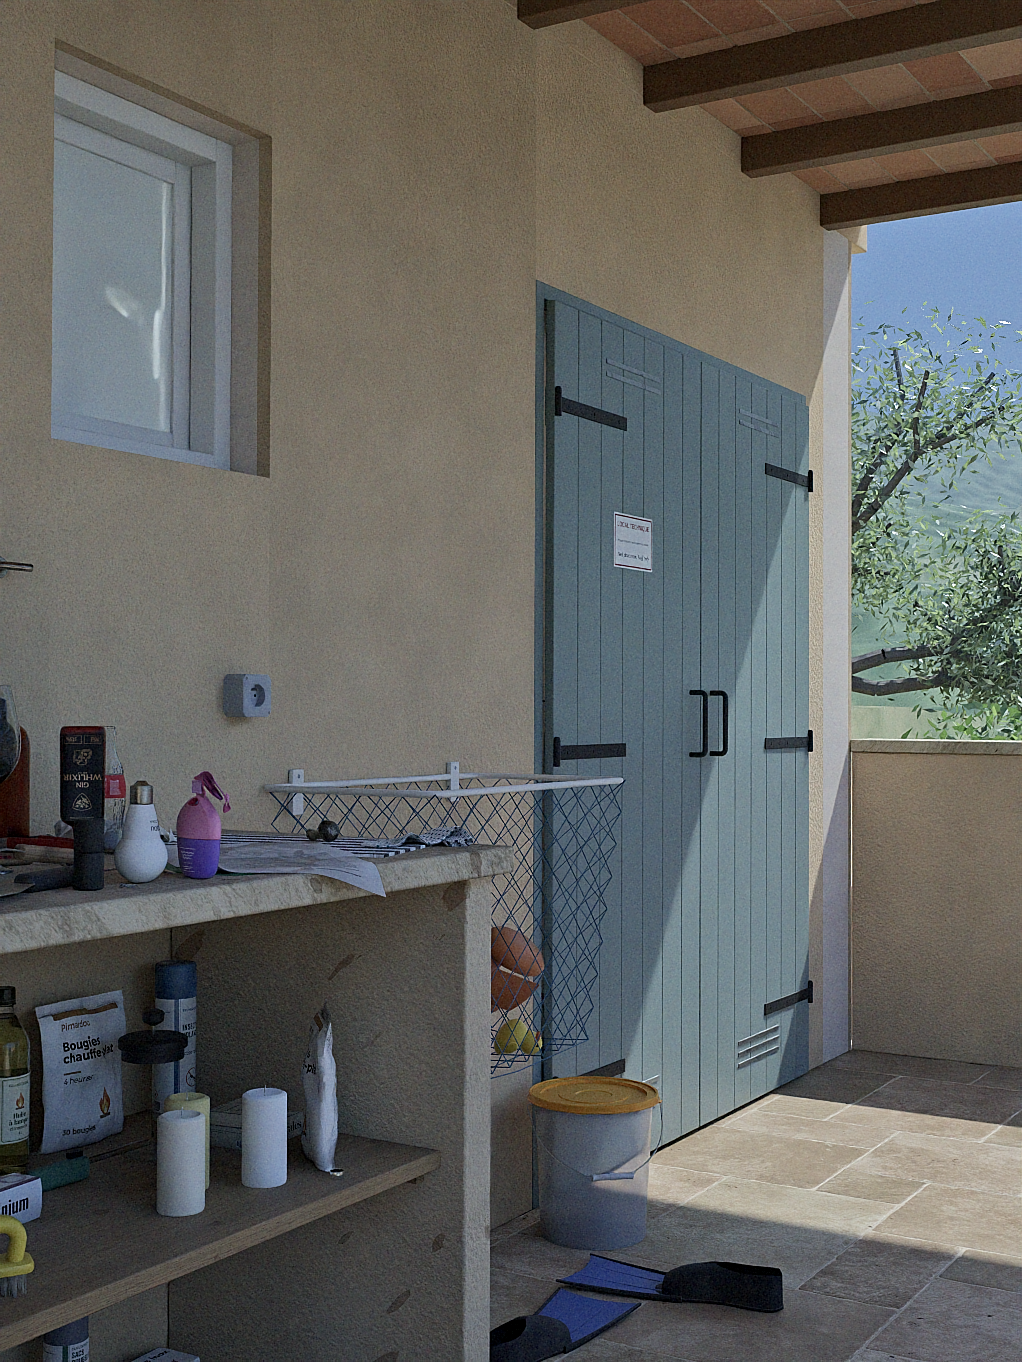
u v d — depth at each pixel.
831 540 5.194
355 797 3.065
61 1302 1.762
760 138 4.582
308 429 2.967
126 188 2.806
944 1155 4.064
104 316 2.761
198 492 2.720
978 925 5.108
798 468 4.888
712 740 4.361
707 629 4.338
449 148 3.362
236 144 2.927
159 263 2.873
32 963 2.412
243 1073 2.569
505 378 3.541
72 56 2.532
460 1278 2.351
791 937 4.818
